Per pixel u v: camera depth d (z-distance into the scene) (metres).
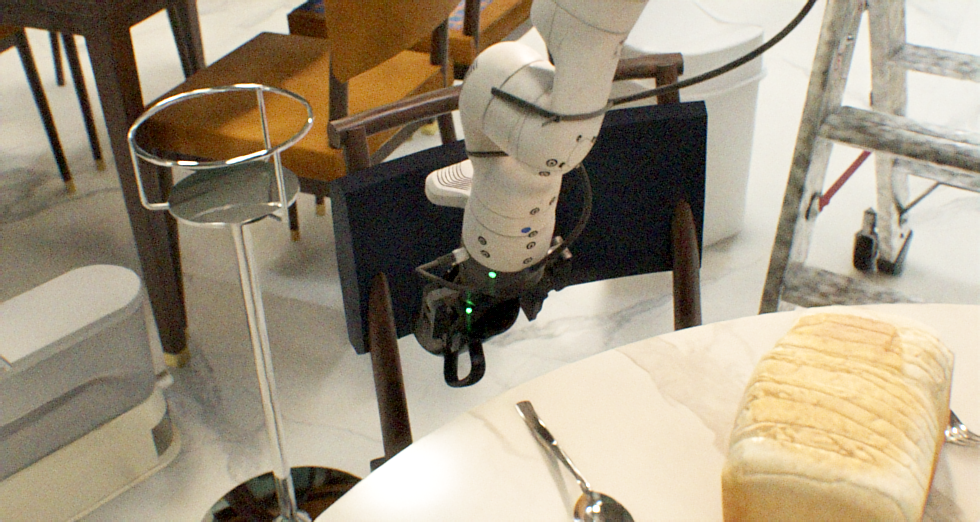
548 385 1.012
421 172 1.253
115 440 2.006
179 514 1.992
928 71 2.033
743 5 3.752
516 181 0.964
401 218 1.262
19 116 3.337
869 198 2.731
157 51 3.682
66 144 3.175
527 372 2.262
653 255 1.399
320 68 2.302
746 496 0.788
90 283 1.985
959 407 0.962
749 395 0.817
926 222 2.633
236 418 2.192
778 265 1.920
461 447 0.953
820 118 1.863
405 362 2.307
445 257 1.050
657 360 1.033
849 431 0.777
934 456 0.814
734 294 2.441
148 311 2.498
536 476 0.920
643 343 1.054
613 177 1.339
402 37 1.994
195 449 2.126
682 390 0.998
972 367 1.003
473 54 2.409
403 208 1.258
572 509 0.889
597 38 0.854
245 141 2.069
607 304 2.434
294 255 2.653
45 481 1.932
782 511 0.781
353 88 2.217
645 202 1.359
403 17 1.981
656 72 1.326
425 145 3.064
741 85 2.410
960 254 2.521
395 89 2.204
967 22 3.549
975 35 3.466
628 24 0.858
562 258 1.129
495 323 1.232
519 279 1.043
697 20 2.545
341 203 1.226
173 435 2.146
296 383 2.270
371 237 1.249
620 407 0.983
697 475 0.912
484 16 2.484
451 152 1.268
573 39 0.855
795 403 0.797
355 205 1.224
